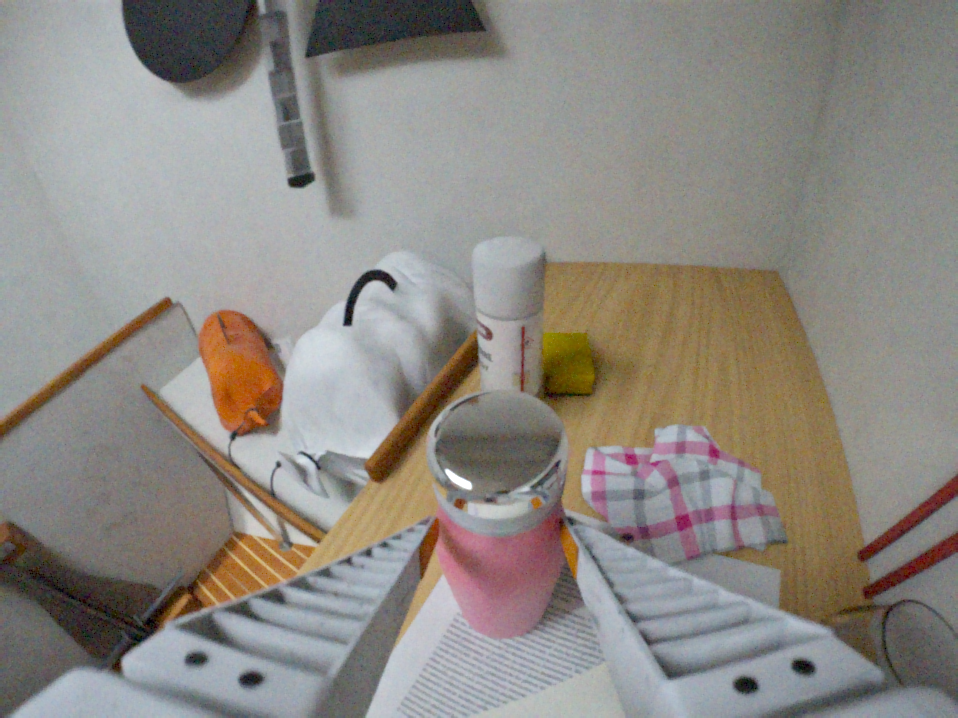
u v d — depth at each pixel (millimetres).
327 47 452
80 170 569
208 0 371
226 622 58
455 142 608
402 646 241
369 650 64
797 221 611
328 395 491
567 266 730
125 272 763
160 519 829
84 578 574
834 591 218
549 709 197
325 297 818
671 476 314
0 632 388
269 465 623
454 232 719
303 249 743
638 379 468
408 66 520
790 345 501
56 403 539
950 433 175
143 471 774
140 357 737
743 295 627
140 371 743
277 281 792
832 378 407
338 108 563
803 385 429
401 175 648
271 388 688
